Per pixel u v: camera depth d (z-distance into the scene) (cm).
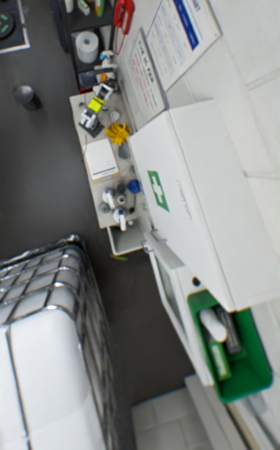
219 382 62.3
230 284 46.8
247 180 51.8
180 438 163.6
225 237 48.9
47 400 102.6
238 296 46.3
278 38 35.9
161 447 161.4
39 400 102.5
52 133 247.9
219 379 61.2
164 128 56.9
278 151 41.3
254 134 46.2
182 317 72.7
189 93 68.7
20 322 113.3
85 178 237.3
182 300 71.1
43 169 238.5
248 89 45.3
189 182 51.6
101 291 213.1
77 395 104.6
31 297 129.5
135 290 213.9
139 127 142.7
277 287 46.8
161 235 90.3
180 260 77.2
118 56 153.5
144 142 80.9
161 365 200.6
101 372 137.3
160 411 183.6
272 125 41.2
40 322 111.5
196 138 53.9
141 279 216.2
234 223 49.6
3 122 249.6
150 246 102.2
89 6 135.7
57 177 236.9
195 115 55.3
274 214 46.1
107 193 120.1
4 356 106.2
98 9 127.8
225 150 53.4
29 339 108.2
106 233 225.1
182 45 63.7
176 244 71.8
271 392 63.6
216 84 54.6
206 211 50.1
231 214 50.0
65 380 104.8
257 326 62.5
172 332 206.6
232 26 45.0
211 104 56.0
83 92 232.0
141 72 107.3
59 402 102.5
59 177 236.9
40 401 102.5
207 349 63.5
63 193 233.2
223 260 47.8
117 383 196.9
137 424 178.8
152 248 98.1
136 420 181.7
